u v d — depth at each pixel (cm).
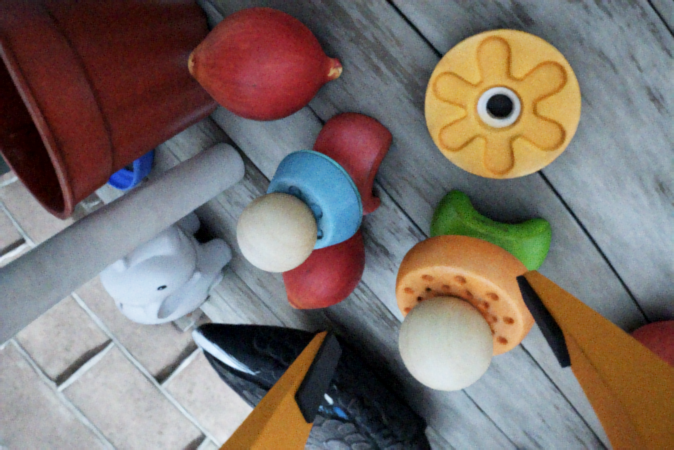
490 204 23.3
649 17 13.3
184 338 111.4
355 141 23.4
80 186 21.9
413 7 19.2
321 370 9.6
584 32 15.4
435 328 16.2
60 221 105.6
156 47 23.2
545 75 16.0
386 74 22.3
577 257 21.8
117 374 97.3
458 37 18.8
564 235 21.6
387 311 35.5
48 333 92.0
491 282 16.6
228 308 57.2
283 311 47.6
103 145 21.6
